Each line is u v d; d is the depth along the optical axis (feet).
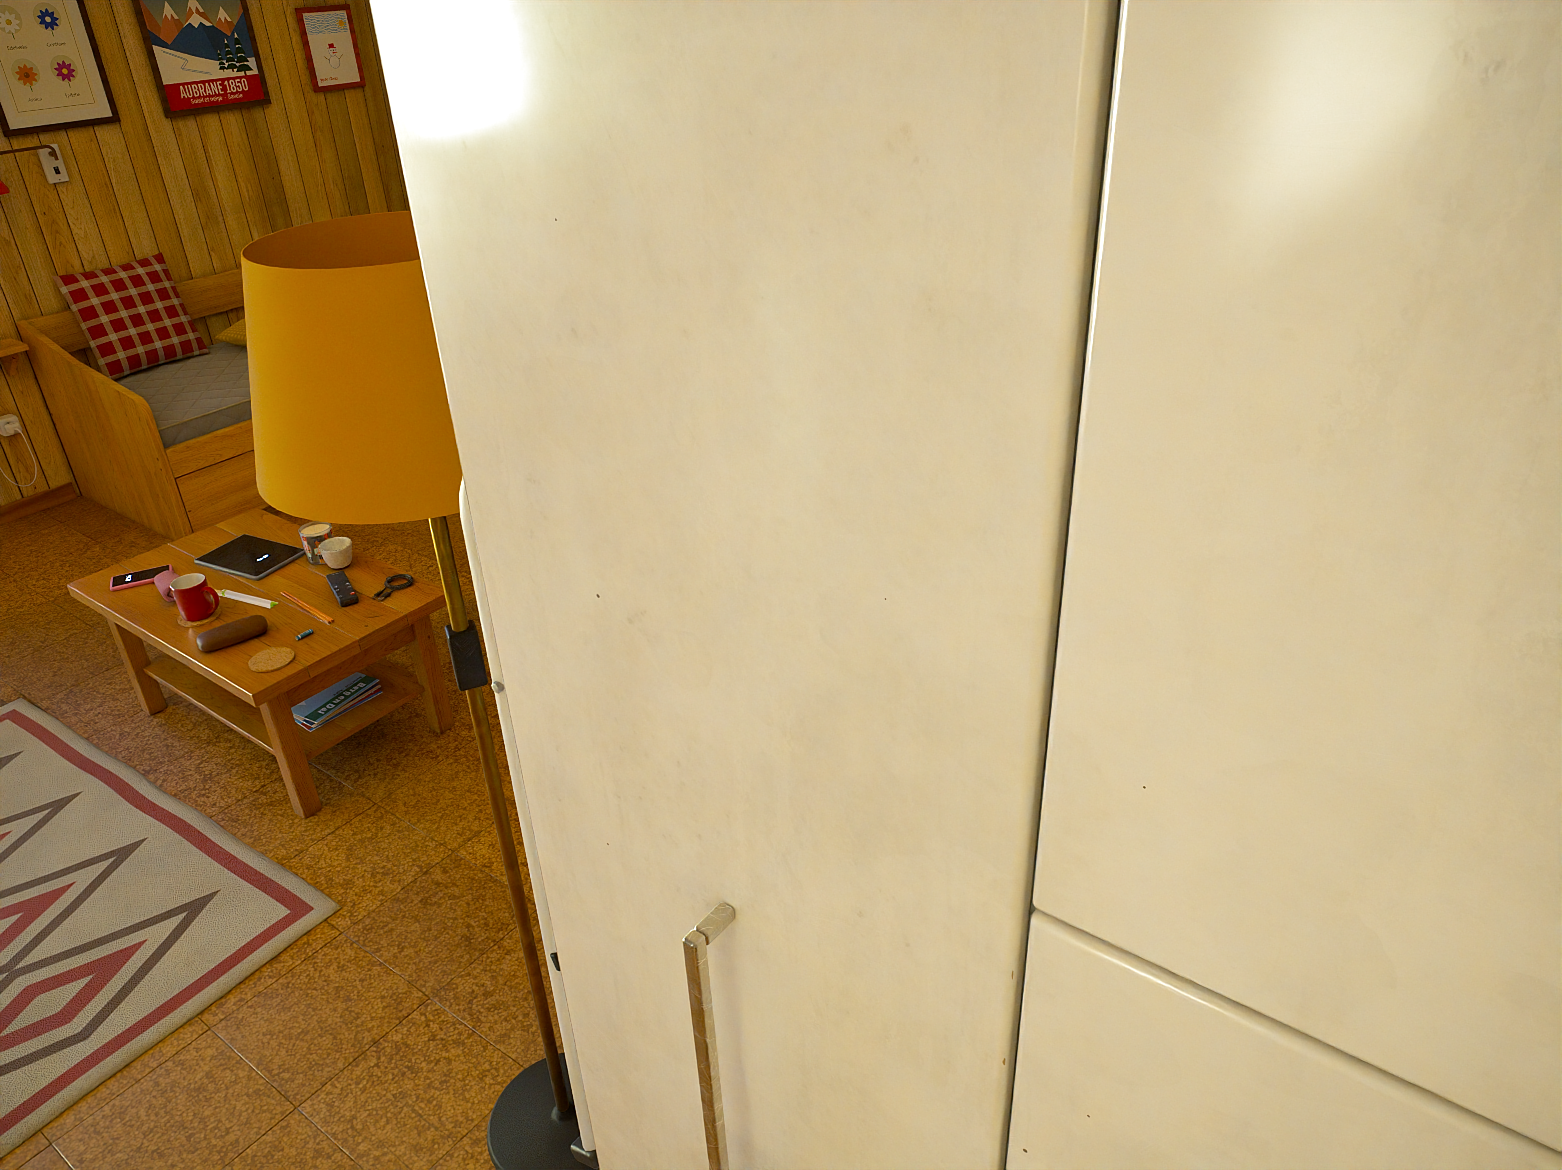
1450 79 1.034
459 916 8.053
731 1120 2.784
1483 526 1.176
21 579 12.778
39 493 14.313
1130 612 1.479
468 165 1.891
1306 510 1.282
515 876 5.596
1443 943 1.407
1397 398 1.175
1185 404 1.315
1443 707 1.282
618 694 2.290
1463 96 1.033
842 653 1.842
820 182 1.488
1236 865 1.547
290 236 4.280
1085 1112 1.959
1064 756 1.650
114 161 13.992
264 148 15.431
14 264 13.432
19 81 12.948
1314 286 1.177
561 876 2.783
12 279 13.457
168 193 14.601
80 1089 6.901
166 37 14.048
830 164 1.467
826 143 1.458
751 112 1.507
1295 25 1.089
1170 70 1.173
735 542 1.885
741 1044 2.593
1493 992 1.394
